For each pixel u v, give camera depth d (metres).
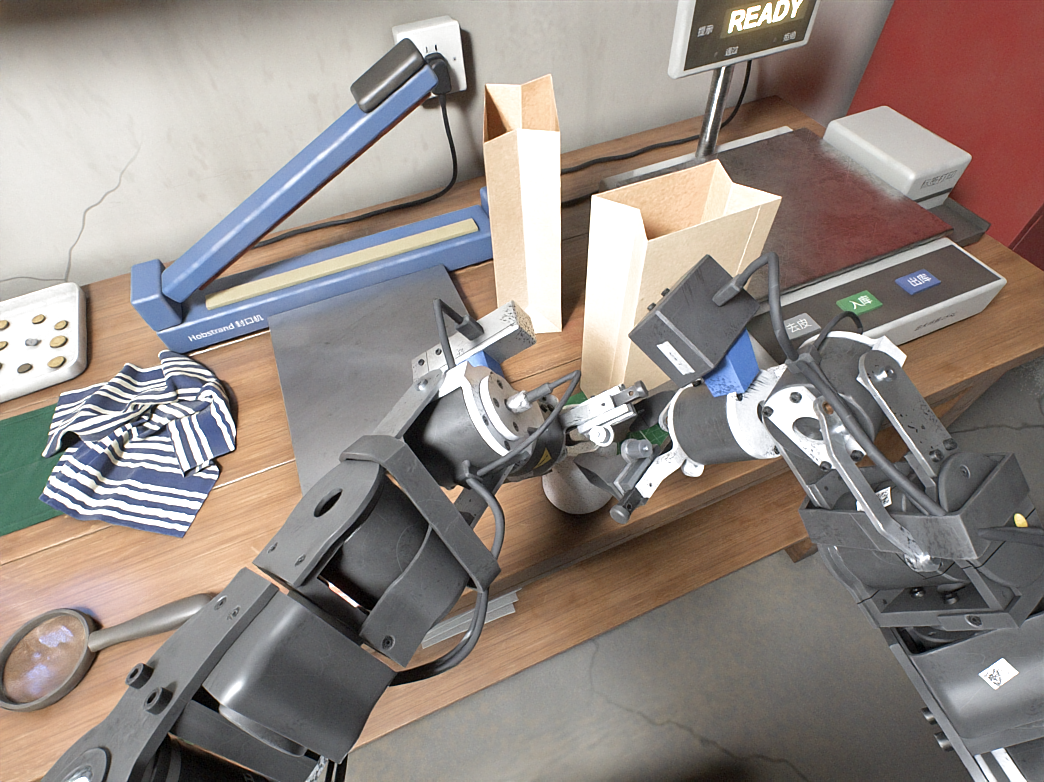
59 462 0.621
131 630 0.497
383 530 0.258
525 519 0.559
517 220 0.585
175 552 0.556
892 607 0.299
